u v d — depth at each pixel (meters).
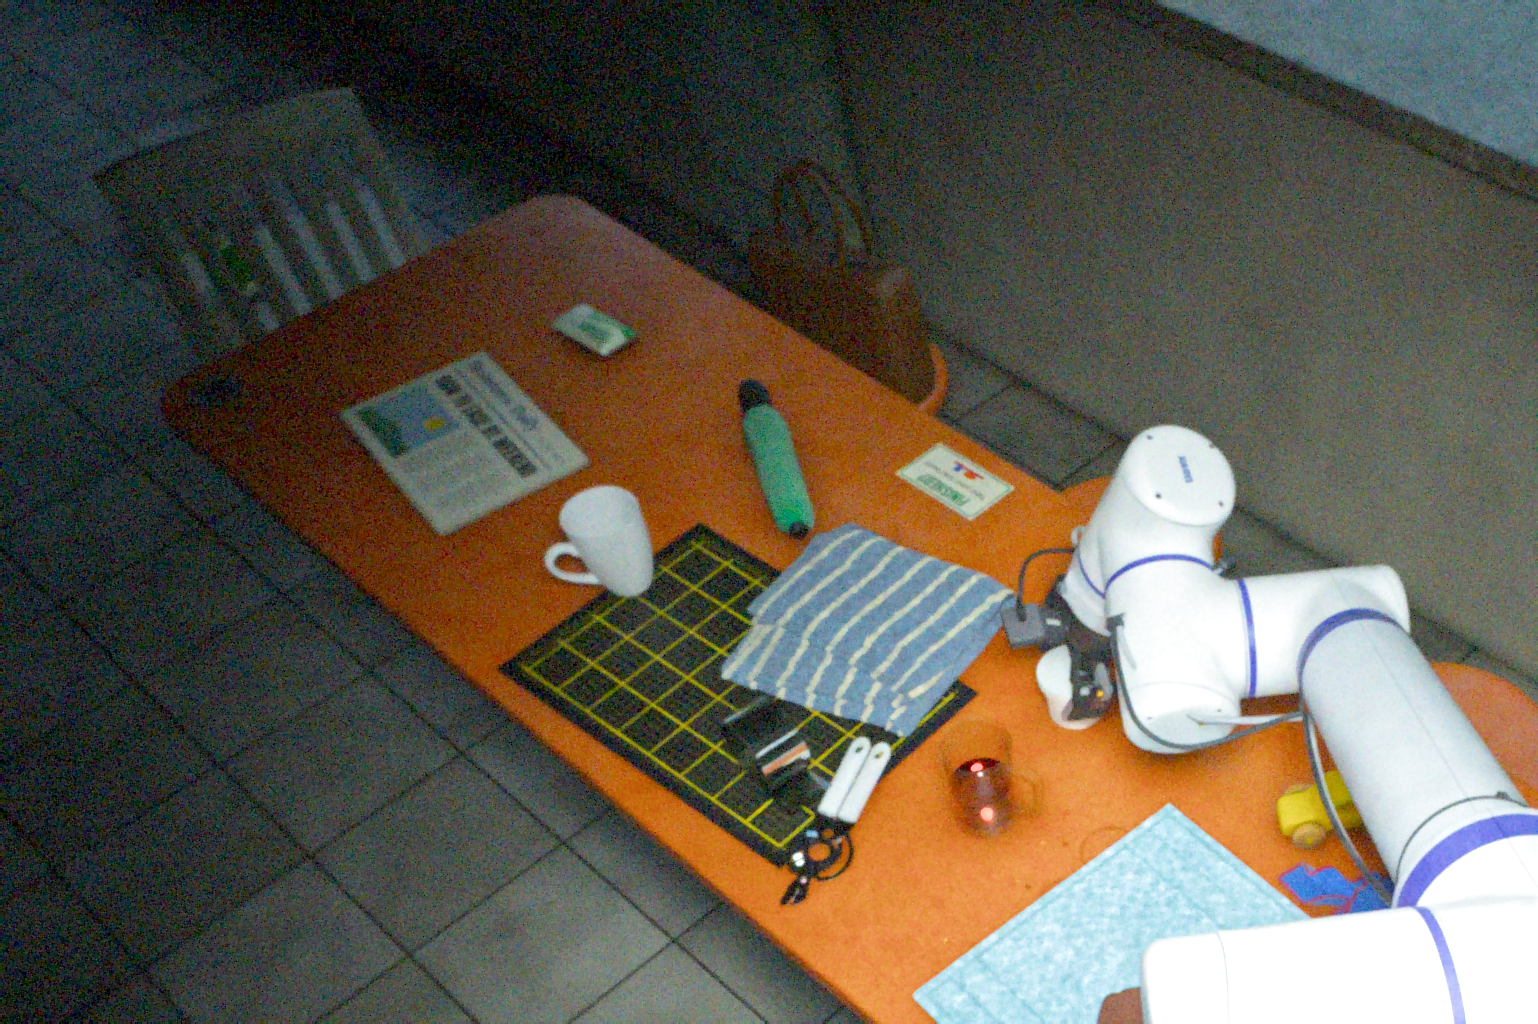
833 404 1.781
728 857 1.415
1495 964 0.688
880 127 2.742
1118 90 2.277
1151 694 1.141
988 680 1.538
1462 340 2.149
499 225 1.987
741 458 1.728
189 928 2.267
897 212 2.886
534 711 1.515
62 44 3.731
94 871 2.326
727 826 1.431
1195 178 2.291
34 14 3.817
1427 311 2.157
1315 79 1.925
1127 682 1.162
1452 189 1.987
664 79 2.990
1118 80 2.263
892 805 1.449
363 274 2.448
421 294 1.903
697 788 1.456
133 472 2.839
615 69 3.093
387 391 1.796
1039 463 2.851
